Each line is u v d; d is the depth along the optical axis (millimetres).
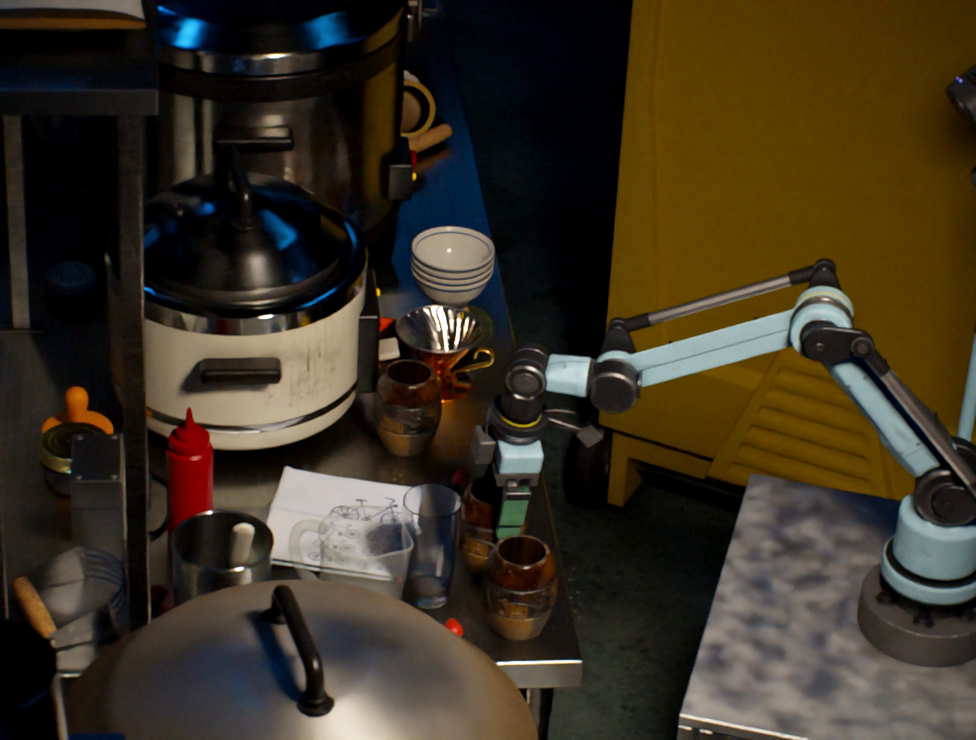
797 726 3032
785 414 4434
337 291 3363
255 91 3628
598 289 5395
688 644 4458
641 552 4665
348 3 3691
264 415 3388
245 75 3619
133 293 2824
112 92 2691
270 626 2633
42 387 3562
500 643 3162
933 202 4150
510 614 3131
